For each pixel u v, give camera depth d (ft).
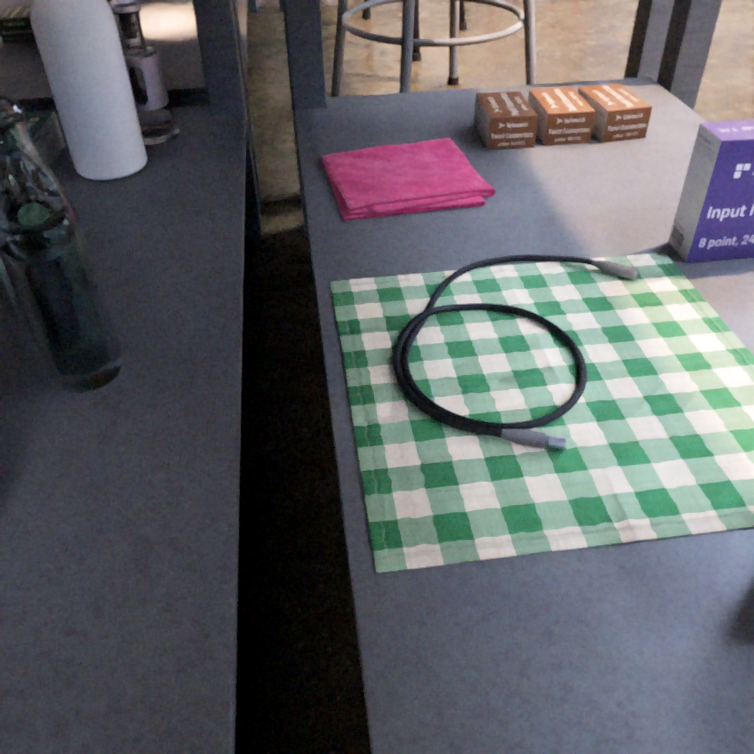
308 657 2.086
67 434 1.806
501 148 3.096
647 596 1.426
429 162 2.936
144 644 1.367
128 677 1.317
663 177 2.864
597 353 2.010
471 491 1.636
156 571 1.491
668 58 3.679
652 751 1.202
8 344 2.098
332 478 2.611
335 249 2.480
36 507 1.628
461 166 2.900
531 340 2.060
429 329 2.110
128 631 1.388
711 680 1.293
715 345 2.028
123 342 2.095
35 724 1.255
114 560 1.514
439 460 1.711
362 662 1.332
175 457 1.739
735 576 1.457
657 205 2.684
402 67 4.457
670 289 2.248
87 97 2.703
